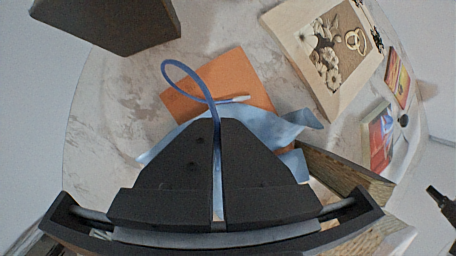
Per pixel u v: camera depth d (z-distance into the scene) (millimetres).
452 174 295
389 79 283
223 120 107
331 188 153
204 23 191
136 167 217
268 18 191
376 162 310
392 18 244
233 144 81
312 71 223
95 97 178
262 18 189
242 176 61
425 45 214
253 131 228
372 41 238
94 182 204
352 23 219
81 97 171
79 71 156
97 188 207
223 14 193
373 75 278
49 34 74
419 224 367
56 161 160
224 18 195
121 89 187
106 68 173
